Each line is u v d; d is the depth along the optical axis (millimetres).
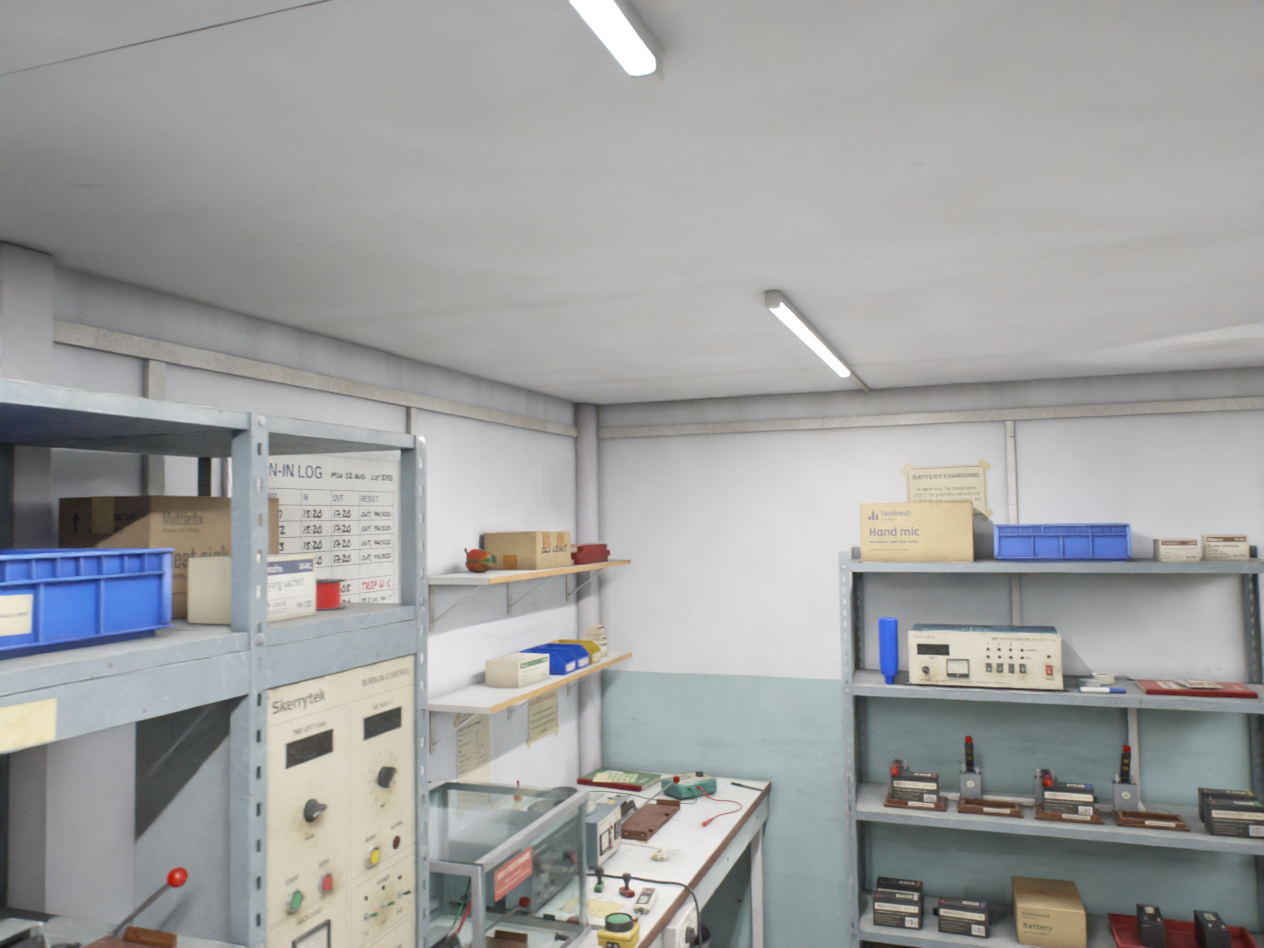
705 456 3941
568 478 3949
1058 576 3483
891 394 3704
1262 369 3297
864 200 1485
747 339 2639
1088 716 3431
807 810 3745
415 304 2150
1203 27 968
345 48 984
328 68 1026
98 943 1360
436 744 2919
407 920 1750
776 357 2947
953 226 1627
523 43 979
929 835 3593
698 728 3903
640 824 3246
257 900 1389
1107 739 3408
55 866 1745
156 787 1487
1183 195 1485
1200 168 1368
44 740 1086
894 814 3260
